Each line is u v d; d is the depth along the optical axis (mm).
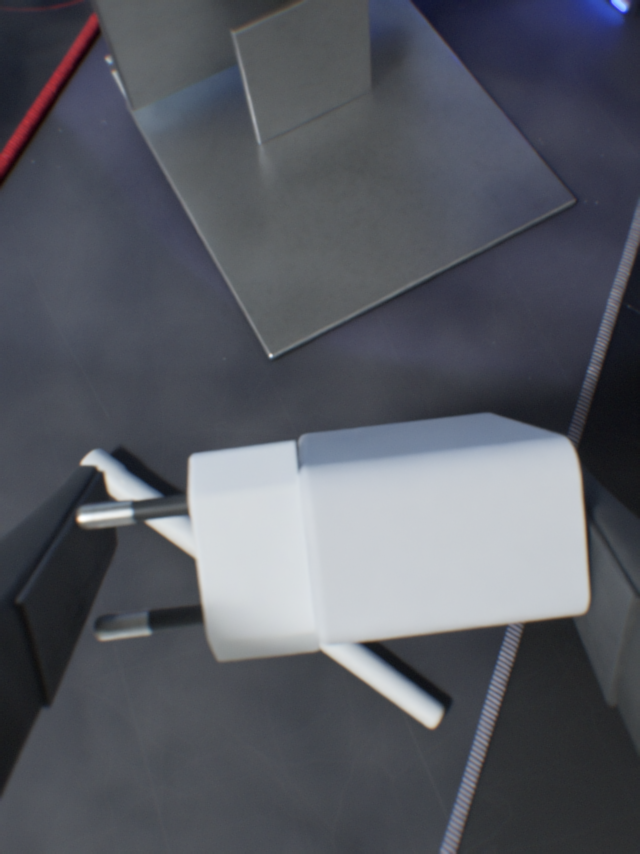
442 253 283
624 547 103
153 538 257
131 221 307
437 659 234
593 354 267
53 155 323
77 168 319
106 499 130
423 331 277
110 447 270
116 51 256
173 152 313
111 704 238
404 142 304
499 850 217
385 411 266
